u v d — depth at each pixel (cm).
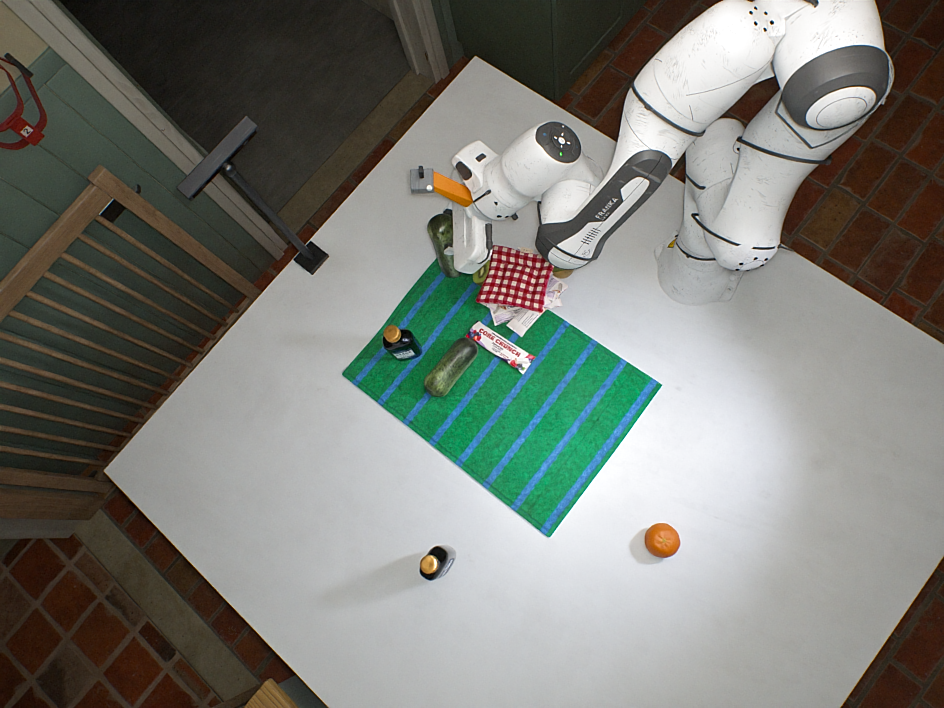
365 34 262.8
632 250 137.6
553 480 126.9
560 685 117.6
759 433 124.5
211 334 217.2
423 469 131.3
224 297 231.0
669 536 116.9
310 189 247.0
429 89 251.8
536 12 197.7
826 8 66.3
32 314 171.9
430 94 250.9
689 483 123.8
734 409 126.2
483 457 129.9
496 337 134.6
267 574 130.0
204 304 224.8
